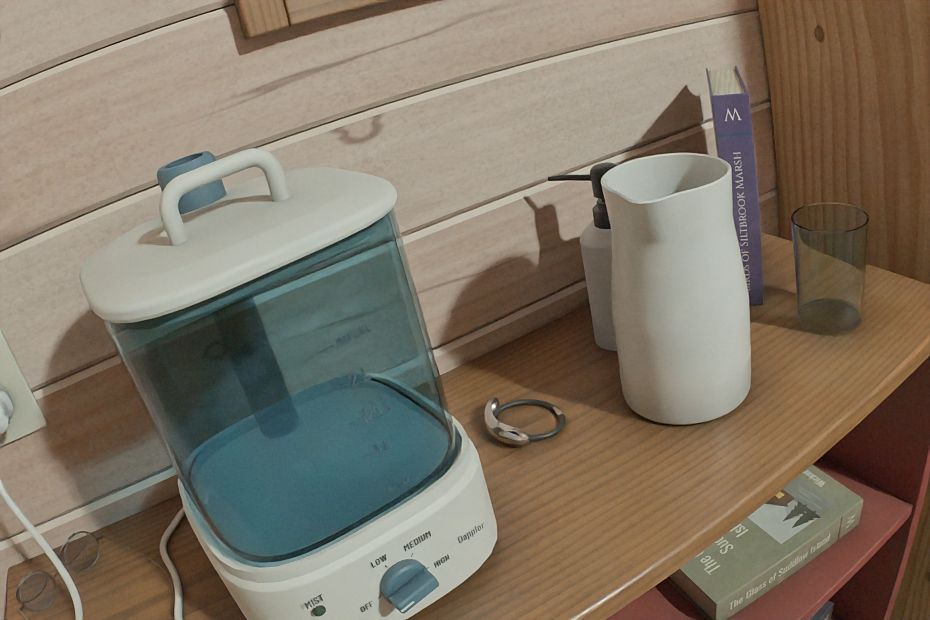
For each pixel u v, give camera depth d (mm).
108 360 550
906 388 657
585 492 498
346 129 587
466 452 425
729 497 453
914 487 681
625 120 720
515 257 704
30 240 492
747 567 652
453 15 600
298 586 366
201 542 413
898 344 547
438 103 619
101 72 480
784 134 816
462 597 433
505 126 657
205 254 322
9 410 495
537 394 626
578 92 683
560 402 607
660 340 506
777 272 719
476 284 692
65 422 540
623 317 527
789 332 612
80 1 454
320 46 555
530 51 646
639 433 543
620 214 490
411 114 610
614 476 505
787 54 757
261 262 314
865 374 526
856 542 674
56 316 515
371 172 609
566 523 474
